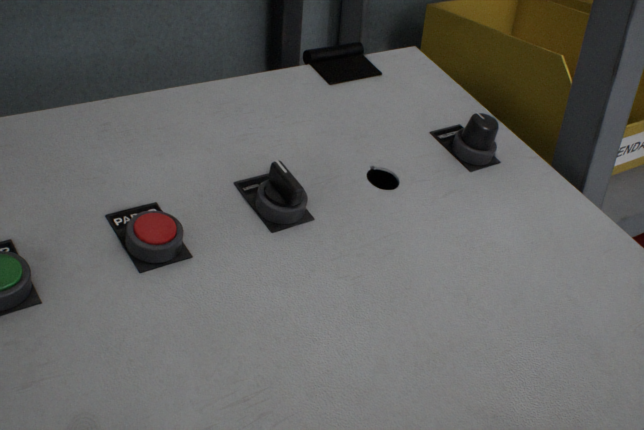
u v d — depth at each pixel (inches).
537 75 28.43
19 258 14.34
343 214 17.98
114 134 18.24
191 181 17.64
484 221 18.95
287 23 29.77
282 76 21.67
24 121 17.87
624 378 16.18
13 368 13.19
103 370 13.55
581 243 19.17
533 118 29.09
